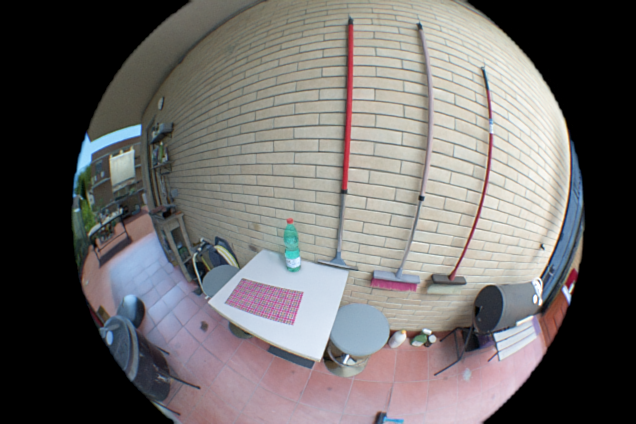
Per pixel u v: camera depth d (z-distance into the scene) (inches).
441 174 23.33
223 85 26.65
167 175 47.71
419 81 17.76
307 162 29.82
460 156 20.73
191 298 48.60
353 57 18.90
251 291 28.34
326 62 20.53
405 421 11.98
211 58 22.74
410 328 40.39
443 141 21.09
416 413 13.64
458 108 17.23
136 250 60.50
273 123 28.42
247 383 24.72
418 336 37.60
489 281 26.32
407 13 8.85
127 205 105.95
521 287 15.76
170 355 19.80
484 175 19.93
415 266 31.65
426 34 11.19
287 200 34.40
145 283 42.03
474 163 20.18
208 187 41.18
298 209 34.38
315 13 13.87
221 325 42.24
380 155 25.60
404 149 23.93
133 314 19.46
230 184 37.94
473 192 22.04
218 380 21.71
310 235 36.14
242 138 31.54
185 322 36.63
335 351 39.34
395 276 31.88
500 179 18.49
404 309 37.58
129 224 90.57
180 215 50.90
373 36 15.44
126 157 84.71
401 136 23.27
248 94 26.66
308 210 33.78
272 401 20.98
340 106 23.94
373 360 36.32
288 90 24.71
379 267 34.29
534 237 16.51
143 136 52.96
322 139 27.45
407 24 11.15
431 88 16.64
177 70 25.64
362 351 22.49
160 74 22.33
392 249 31.80
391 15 10.70
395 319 40.08
